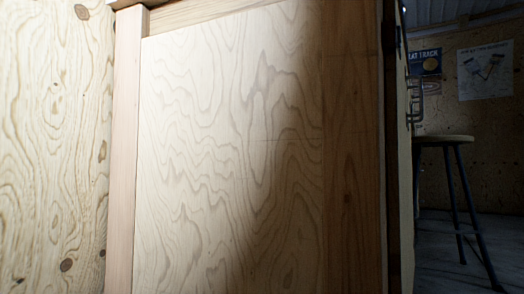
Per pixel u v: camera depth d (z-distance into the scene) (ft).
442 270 4.630
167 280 2.067
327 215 1.585
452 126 11.595
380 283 1.450
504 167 10.824
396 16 1.784
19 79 1.925
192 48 2.108
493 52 11.215
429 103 12.003
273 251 1.726
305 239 1.645
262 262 1.753
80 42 2.248
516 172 10.687
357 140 1.542
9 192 1.866
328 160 1.602
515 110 10.820
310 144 1.668
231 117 1.922
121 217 2.298
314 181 1.643
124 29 2.429
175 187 2.094
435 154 11.786
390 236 1.674
